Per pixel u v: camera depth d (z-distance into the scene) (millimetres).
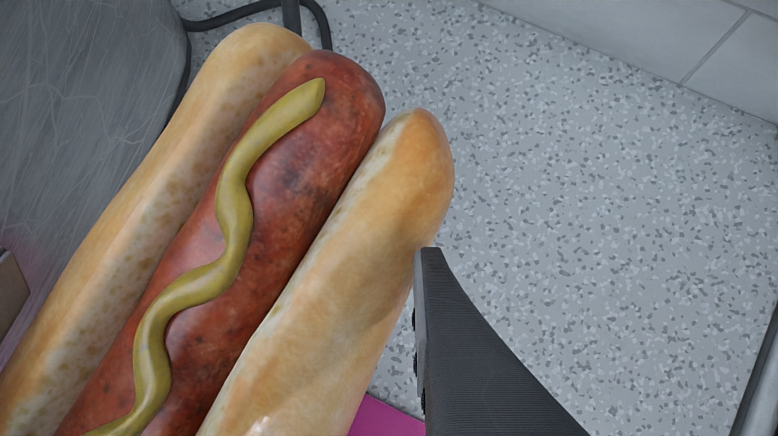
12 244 256
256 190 109
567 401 315
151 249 114
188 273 106
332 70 111
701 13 289
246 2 368
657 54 332
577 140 344
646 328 321
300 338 106
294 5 212
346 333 111
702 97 347
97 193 299
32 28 227
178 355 108
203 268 106
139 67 298
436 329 98
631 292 325
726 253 328
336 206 114
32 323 117
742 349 318
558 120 347
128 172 318
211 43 363
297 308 105
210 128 114
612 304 325
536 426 82
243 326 113
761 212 332
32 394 109
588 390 316
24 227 260
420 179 109
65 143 265
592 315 324
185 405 110
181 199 115
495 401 86
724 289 324
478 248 333
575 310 324
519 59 355
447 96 352
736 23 285
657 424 311
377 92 116
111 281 111
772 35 282
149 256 114
